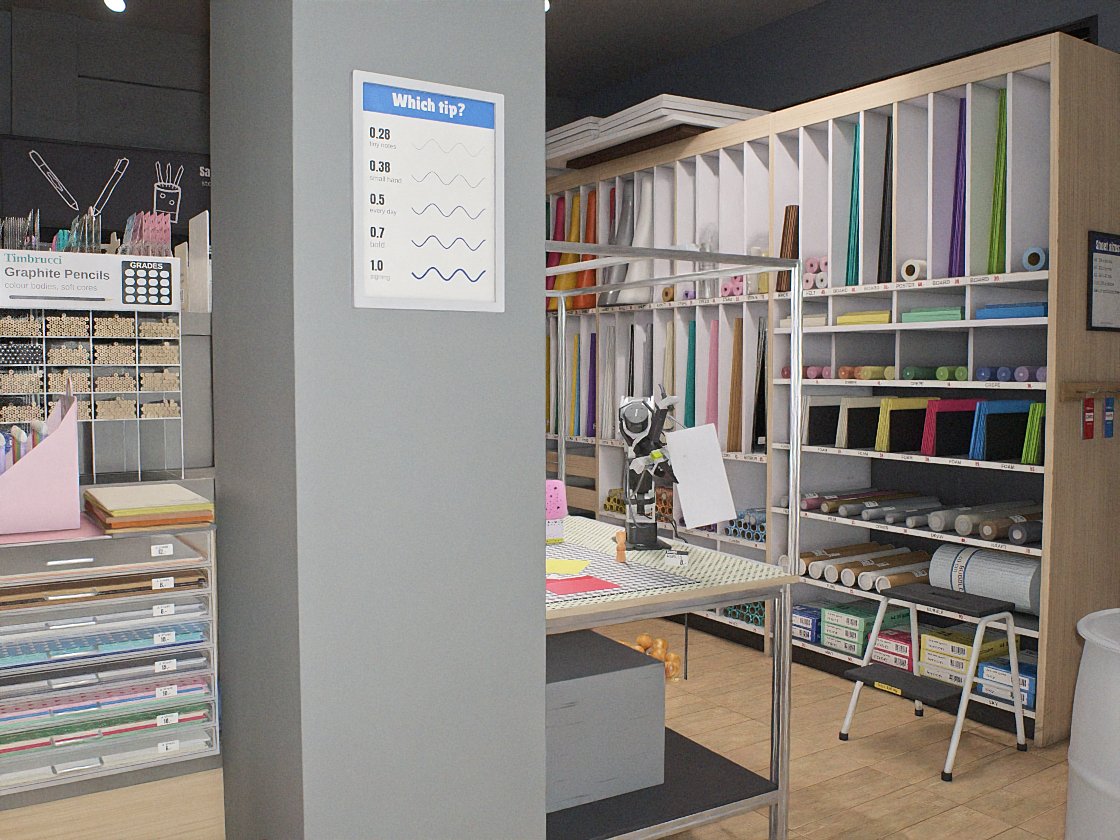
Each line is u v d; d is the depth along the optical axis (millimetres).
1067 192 3075
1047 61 3058
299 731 1354
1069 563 3173
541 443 1540
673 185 4797
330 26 1325
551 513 2716
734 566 2435
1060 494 3124
